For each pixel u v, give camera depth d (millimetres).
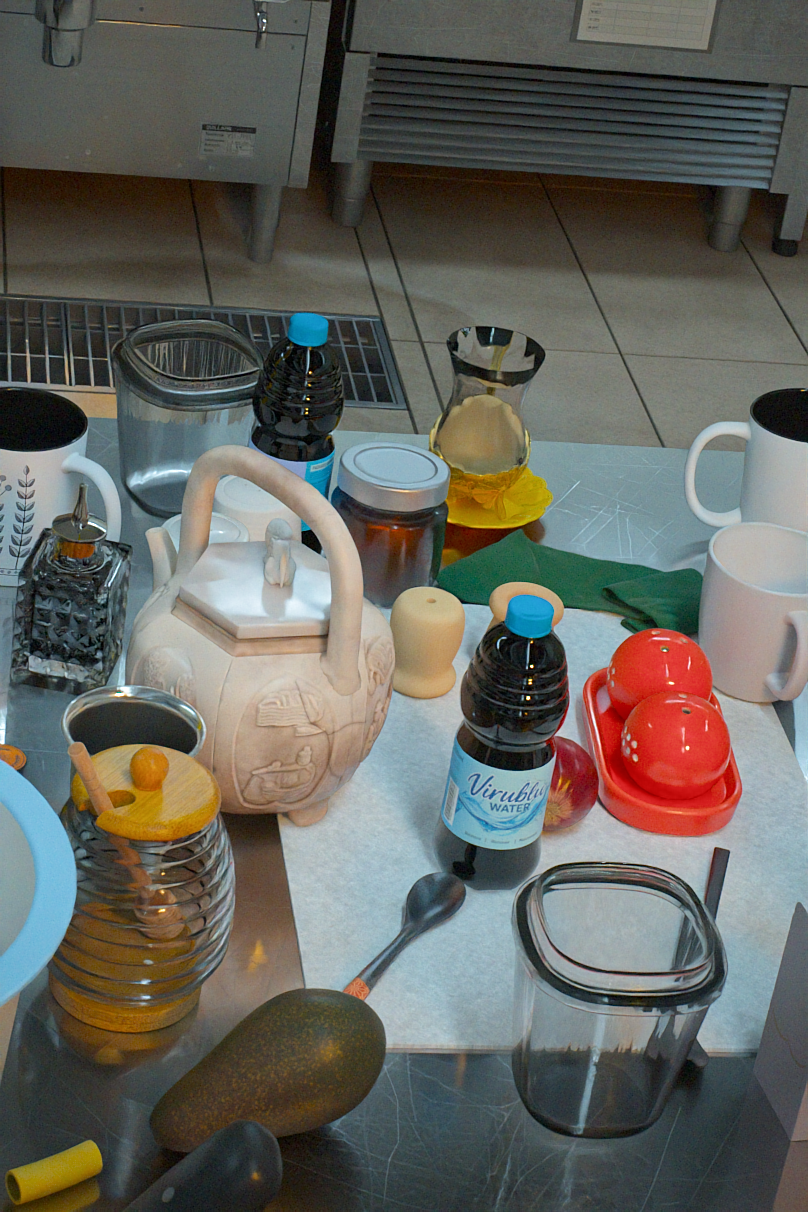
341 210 4444
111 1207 1225
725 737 1529
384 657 1472
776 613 1616
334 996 1267
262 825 1494
